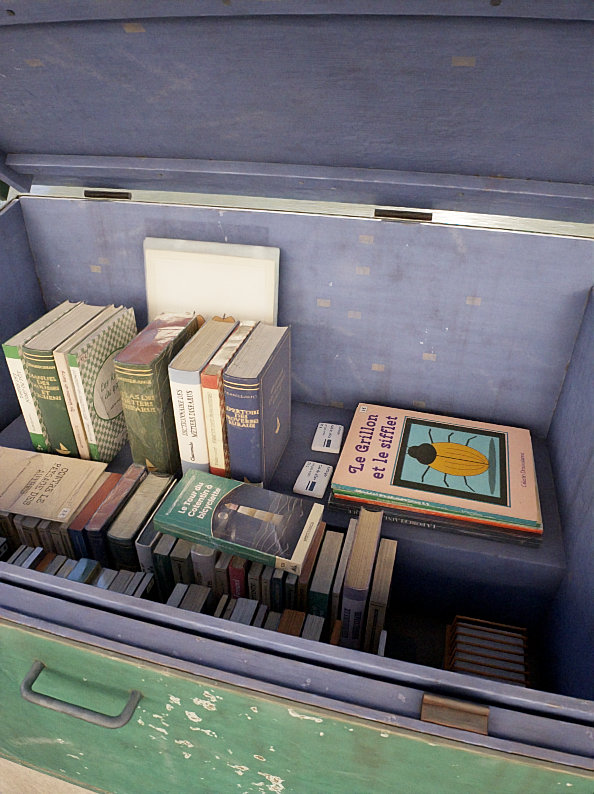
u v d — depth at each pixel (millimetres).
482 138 639
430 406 1007
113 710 518
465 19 463
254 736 470
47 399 848
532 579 768
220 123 703
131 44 568
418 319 925
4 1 494
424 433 921
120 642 475
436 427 935
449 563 792
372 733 417
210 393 758
